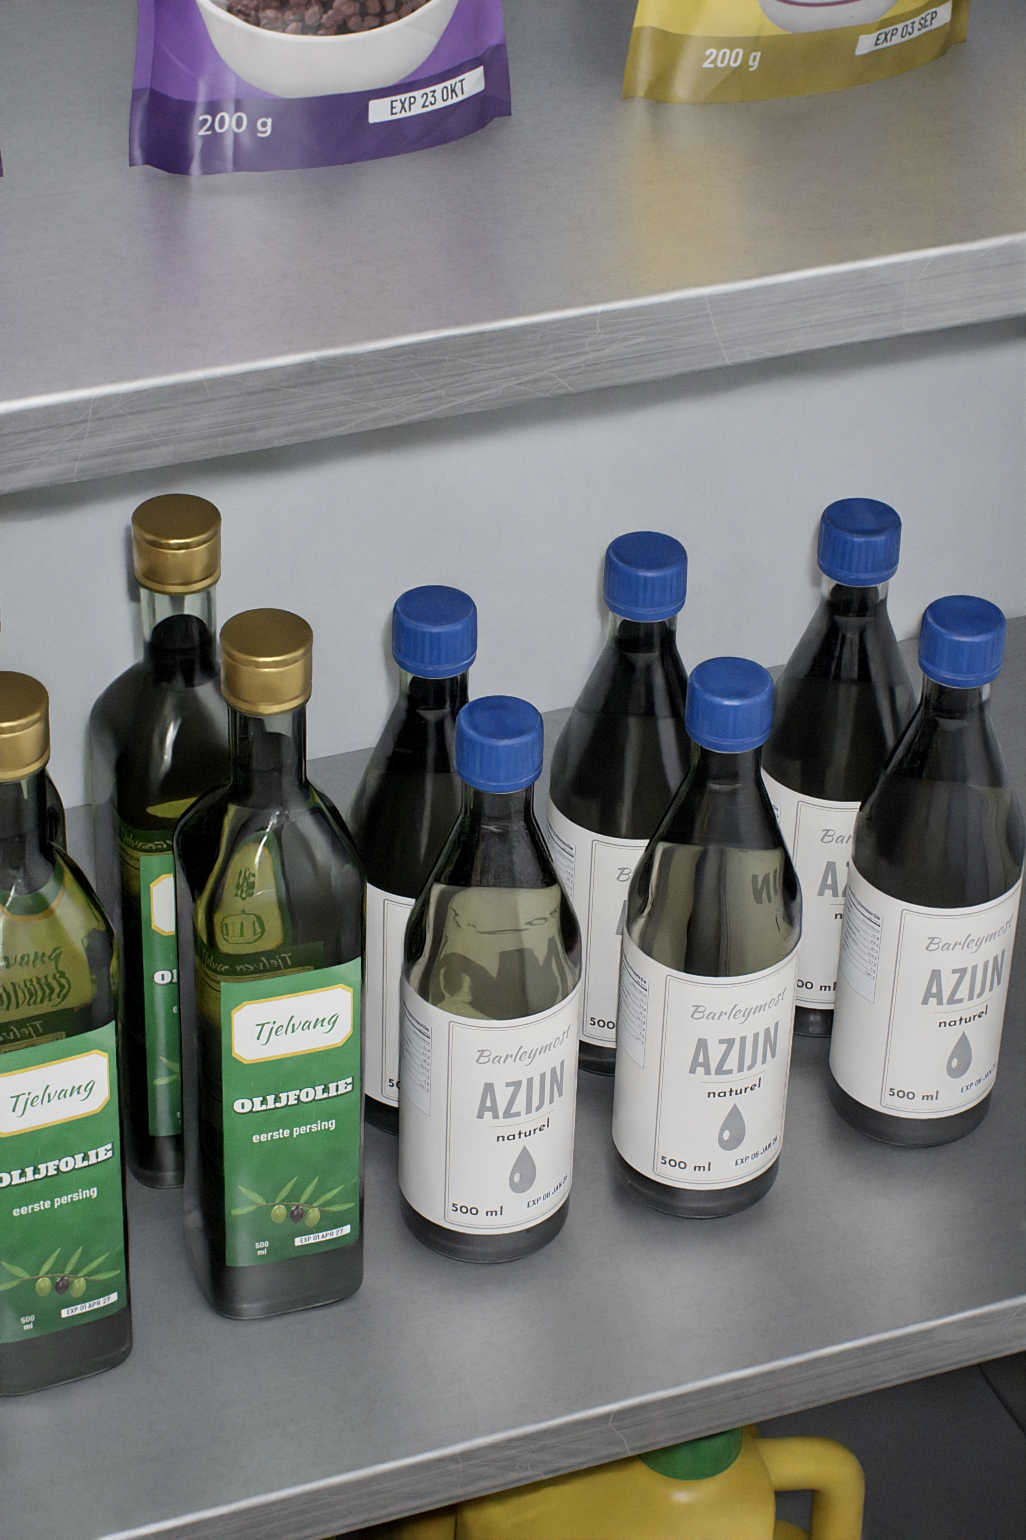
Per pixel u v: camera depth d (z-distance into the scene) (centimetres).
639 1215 148.7
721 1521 165.0
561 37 126.8
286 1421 139.4
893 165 120.0
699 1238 147.8
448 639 139.5
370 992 148.0
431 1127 142.6
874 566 145.7
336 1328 143.3
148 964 142.0
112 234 114.9
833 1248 147.5
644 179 118.8
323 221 116.0
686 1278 146.0
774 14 121.0
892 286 115.8
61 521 161.0
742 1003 141.9
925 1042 148.6
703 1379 141.7
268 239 115.0
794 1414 204.5
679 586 143.6
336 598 168.6
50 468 108.5
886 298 116.0
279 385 109.7
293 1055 136.0
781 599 178.1
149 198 116.9
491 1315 144.1
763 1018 142.9
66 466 108.6
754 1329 143.9
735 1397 142.6
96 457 108.8
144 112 117.8
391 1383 141.1
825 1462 169.4
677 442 170.6
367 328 110.8
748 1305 144.9
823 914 153.3
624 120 122.0
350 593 168.7
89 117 121.1
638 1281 145.8
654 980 142.2
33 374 108.2
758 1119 146.0
